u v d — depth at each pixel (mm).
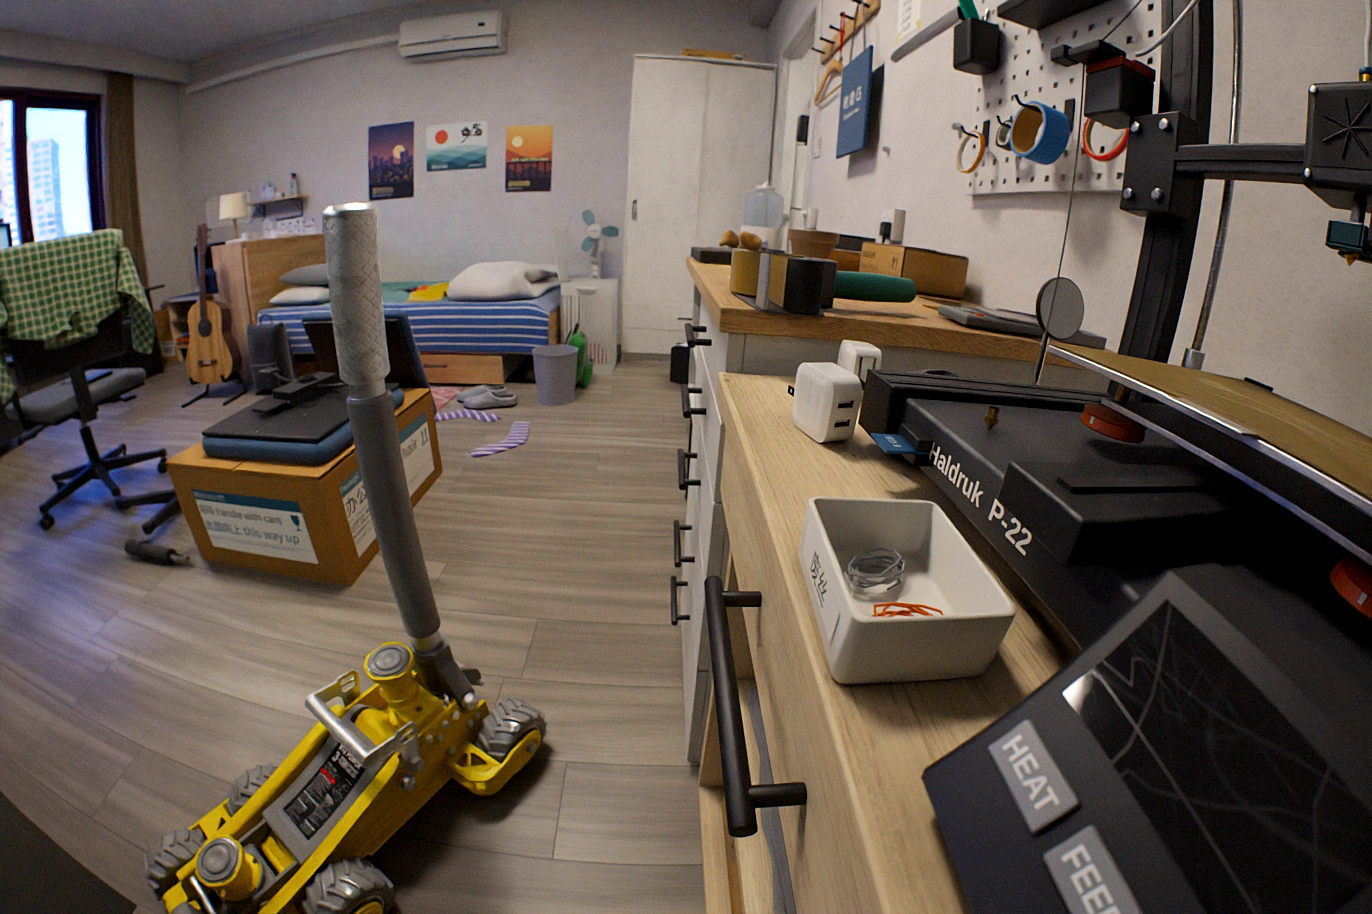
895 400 292
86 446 1189
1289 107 241
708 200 2979
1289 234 279
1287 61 224
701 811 686
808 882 156
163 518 1164
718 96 2718
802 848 169
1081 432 256
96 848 355
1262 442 118
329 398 1290
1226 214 226
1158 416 207
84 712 558
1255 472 143
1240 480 143
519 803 705
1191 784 54
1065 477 148
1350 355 229
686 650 915
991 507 201
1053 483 148
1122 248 523
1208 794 51
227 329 2272
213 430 1025
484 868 587
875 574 199
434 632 684
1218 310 383
